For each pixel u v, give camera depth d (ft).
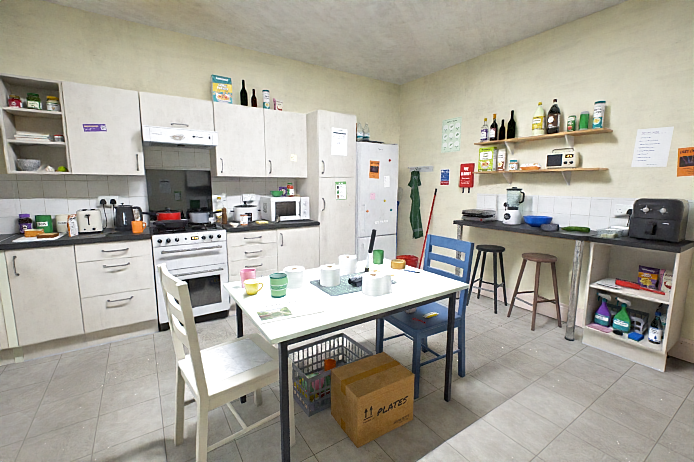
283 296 5.311
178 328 4.483
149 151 10.096
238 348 5.517
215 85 10.419
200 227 10.264
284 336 3.979
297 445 5.293
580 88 9.335
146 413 6.018
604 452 5.173
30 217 8.752
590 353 8.203
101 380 7.019
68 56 8.815
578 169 8.970
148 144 9.572
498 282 11.963
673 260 7.919
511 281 11.535
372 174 12.464
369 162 12.321
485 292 12.387
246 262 10.294
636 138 8.375
